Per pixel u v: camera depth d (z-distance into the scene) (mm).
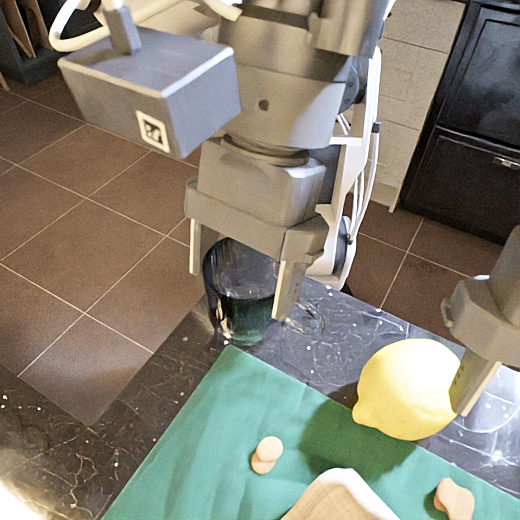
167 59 179
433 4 1287
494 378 397
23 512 307
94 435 345
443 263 1716
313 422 360
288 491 324
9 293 1517
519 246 223
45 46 2562
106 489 320
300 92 247
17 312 1466
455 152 1531
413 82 1467
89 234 1730
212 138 308
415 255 1741
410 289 1618
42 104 2382
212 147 299
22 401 361
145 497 317
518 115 1349
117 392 1293
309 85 247
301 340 414
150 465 332
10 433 343
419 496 326
